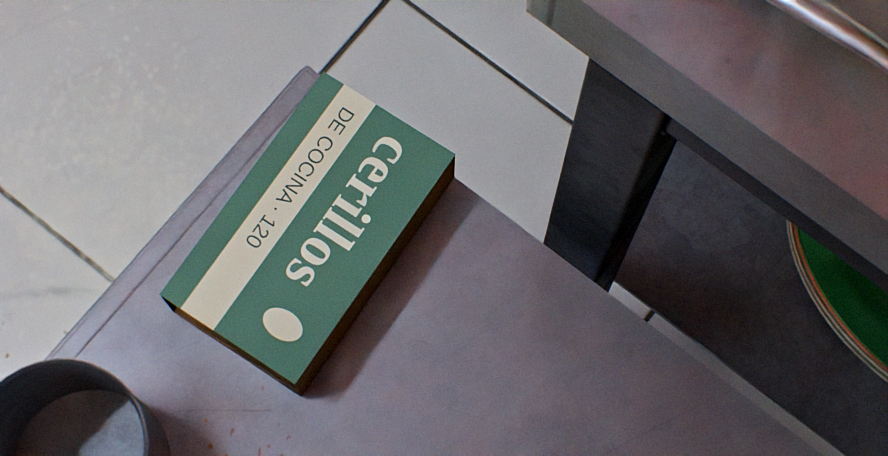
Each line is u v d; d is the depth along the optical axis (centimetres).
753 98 46.7
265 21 133.6
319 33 133.3
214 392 64.3
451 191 66.8
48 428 63.7
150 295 65.4
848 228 48.0
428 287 65.6
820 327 81.7
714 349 81.3
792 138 46.4
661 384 64.6
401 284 65.7
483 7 134.1
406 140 64.2
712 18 47.4
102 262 127.7
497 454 63.8
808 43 47.2
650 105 50.6
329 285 62.5
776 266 82.6
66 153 130.2
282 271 62.7
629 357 64.9
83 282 127.2
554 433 64.0
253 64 132.5
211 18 133.6
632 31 47.3
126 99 131.5
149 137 130.6
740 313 81.9
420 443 63.9
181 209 66.5
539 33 133.5
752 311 81.9
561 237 70.2
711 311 81.9
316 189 63.6
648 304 81.9
